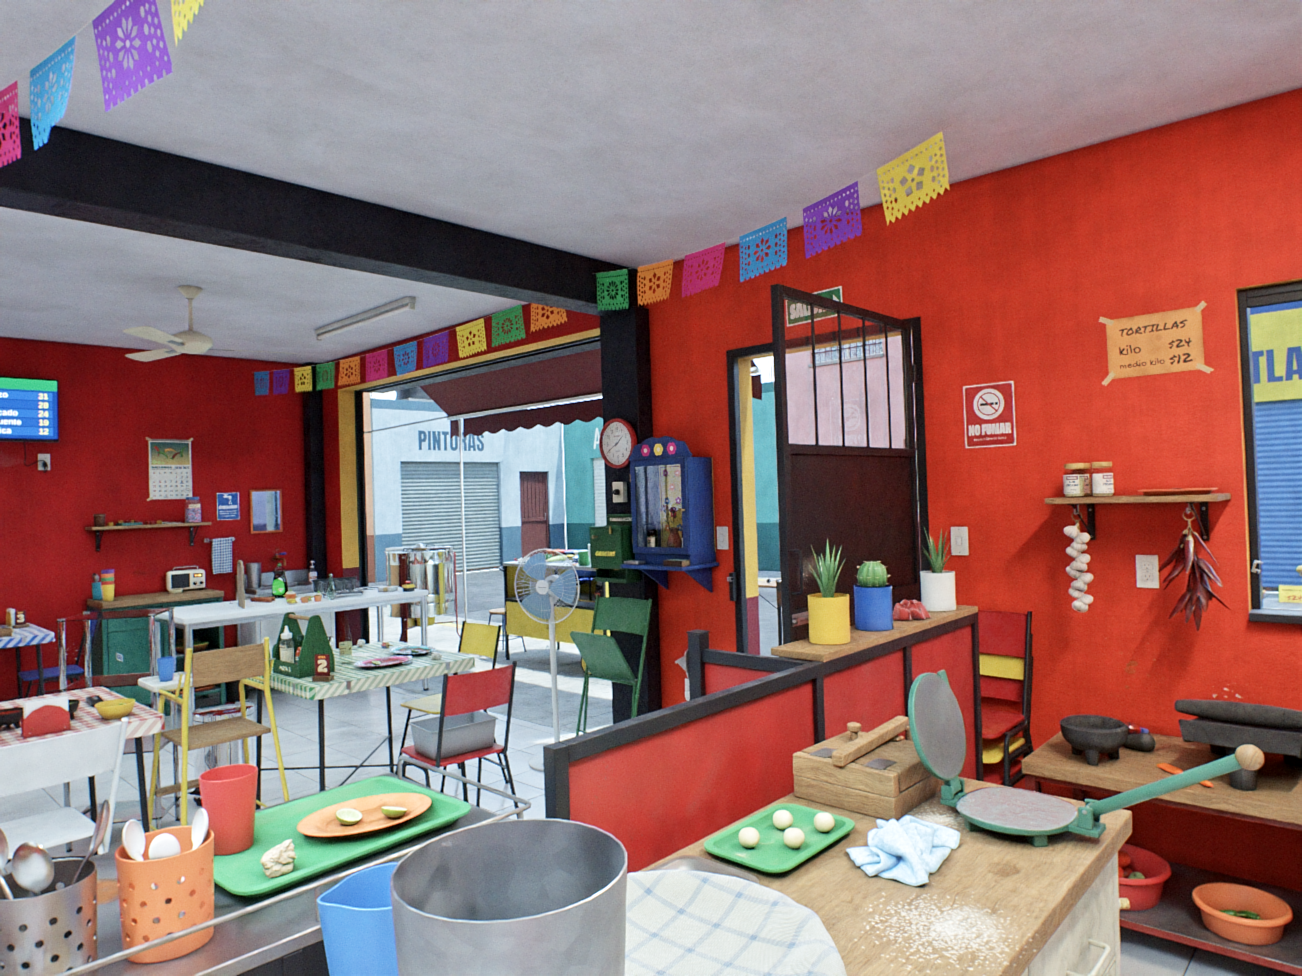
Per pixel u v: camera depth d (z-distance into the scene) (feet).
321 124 8.728
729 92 8.356
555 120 8.855
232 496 21.918
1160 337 9.424
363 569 23.342
